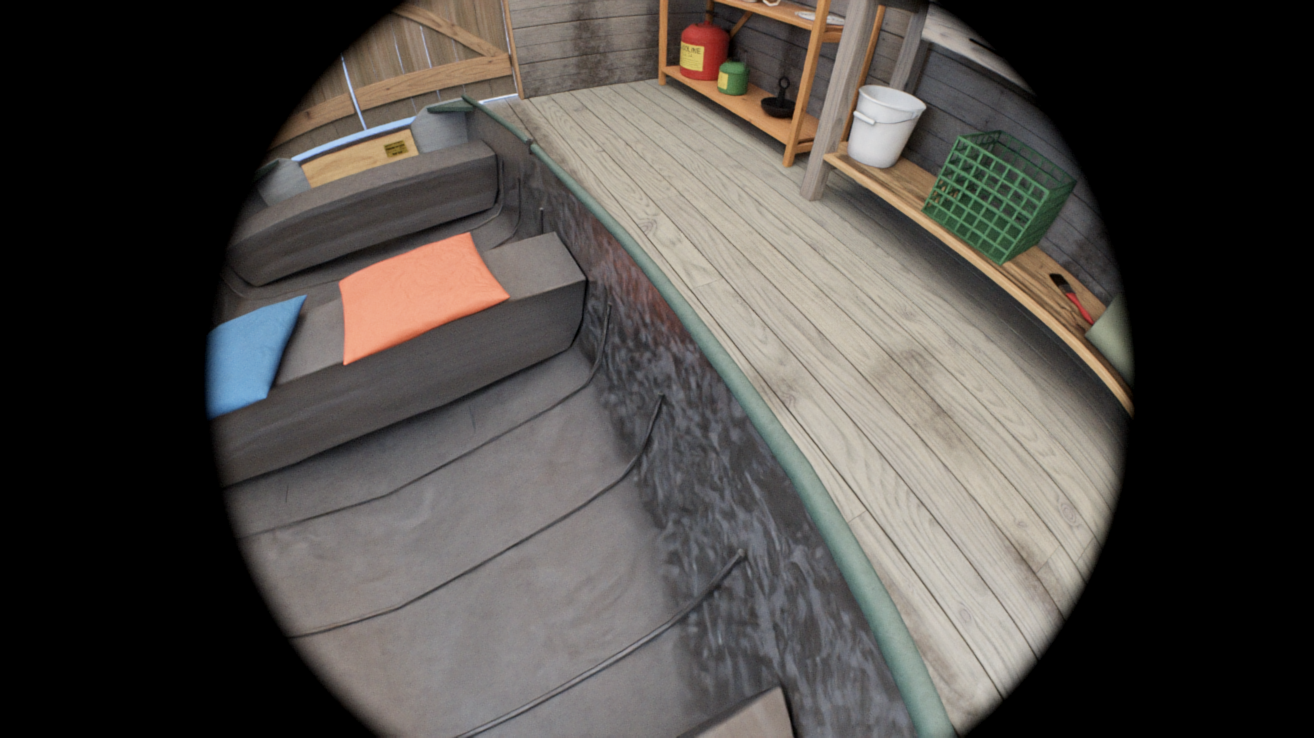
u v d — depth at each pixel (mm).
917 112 1316
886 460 1006
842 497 943
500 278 996
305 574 762
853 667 326
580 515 811
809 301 1345
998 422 1080
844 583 348
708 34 2160
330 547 820
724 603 530
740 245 1517
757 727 376
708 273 1413
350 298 880
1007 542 875
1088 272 1214
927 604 798
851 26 1196
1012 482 969
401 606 755
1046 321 1043
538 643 672
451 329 903
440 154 1692
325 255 1553
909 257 1527
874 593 316
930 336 1272
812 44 1483
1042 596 791
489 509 869
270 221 1377
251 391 701
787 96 2182
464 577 782
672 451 676
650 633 616
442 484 934
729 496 527
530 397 1053
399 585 790
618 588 698
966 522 906
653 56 2573
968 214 1334
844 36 1239
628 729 546
